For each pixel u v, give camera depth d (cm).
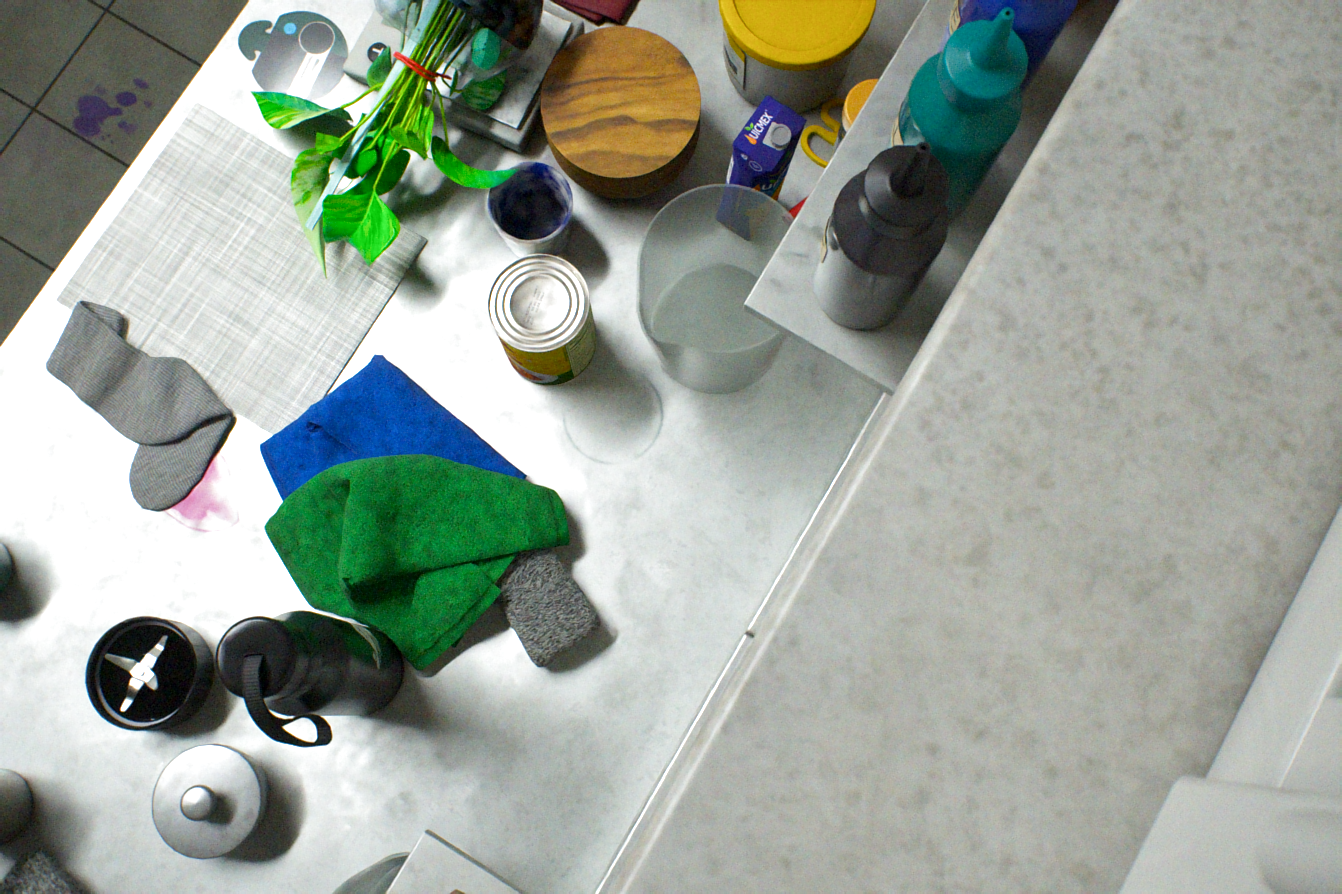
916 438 42.9
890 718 41.1
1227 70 45.5
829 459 101.8
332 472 94.8
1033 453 42.8
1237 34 45.7
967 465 42.7
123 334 103.3
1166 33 45.7
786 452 101.9
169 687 95.7
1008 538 42.2
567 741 97.6
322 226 102.6
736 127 107.2
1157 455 42.8
